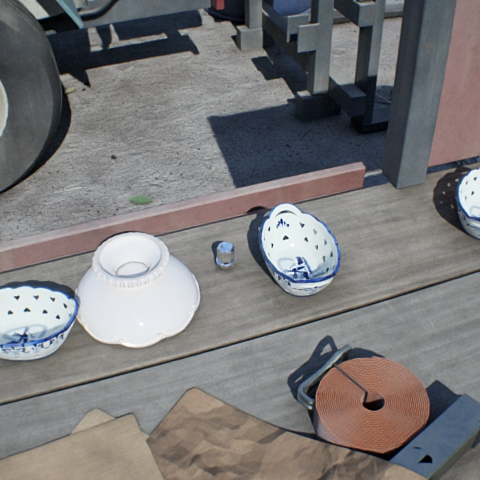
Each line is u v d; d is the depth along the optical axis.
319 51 2.304
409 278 0.837
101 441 0.657
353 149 2.338
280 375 0.726
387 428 0.631
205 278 0.840
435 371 0.725
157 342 0.761
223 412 0.687
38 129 1.999
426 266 0.853
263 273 0.846
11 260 0.918
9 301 0.769
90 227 0.934
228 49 2.949
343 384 0.673
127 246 0.789
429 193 0.969
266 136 2.401
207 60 2.865
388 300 0.809
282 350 0.752
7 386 0.711
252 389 0.712
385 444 0.617
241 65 2.826
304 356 0.745
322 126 2.451
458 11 0.842
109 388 0.712
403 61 0.868
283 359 0.742
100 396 0.704
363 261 0.861
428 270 0.847
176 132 2.429
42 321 0.777
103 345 0.758
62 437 0.663
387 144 0.968
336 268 0.784
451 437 0.613
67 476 0.626
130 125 2.471
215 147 2.349
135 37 3.064
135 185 2.187
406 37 0.845
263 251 0.807
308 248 0.867
